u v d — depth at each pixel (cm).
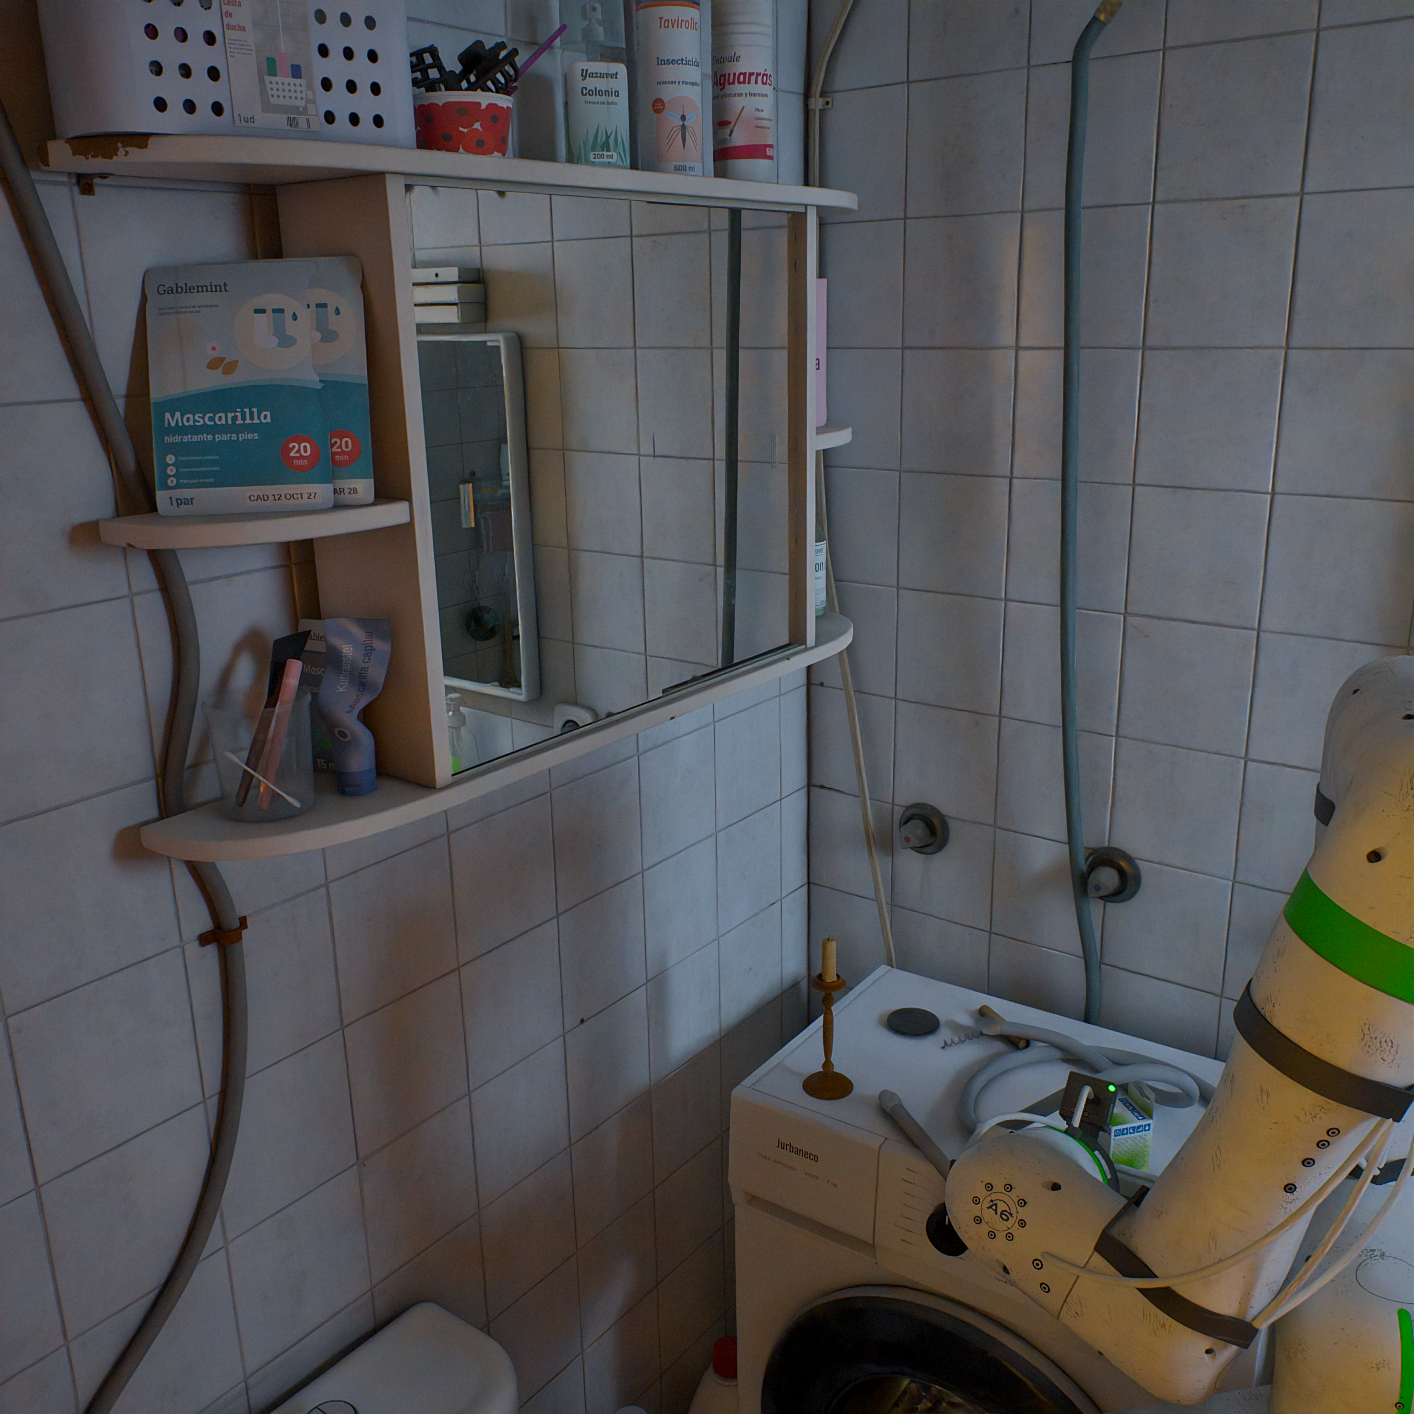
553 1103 158.5
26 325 96.4
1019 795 173.2
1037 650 166.7
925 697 178.1
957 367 164.1
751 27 137.7
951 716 176.5
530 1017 152.7
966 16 153.1
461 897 140.9
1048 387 157.9
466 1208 149.2
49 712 102.3
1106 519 157.4
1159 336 148.8
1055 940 175.2
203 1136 119.7
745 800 181.1
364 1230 137.4
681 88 133.7
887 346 169.2
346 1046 131.4
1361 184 133.5
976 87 154.5
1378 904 81.4
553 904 152.8
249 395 102.8
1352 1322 91.1
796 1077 159.6
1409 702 87.8
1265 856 155.7
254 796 113.7
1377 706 90.2
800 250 145.9
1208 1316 92.5
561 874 153.1
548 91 132.8
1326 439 141.1
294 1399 129.4
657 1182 178.7
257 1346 128.5
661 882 168.7
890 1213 147.0
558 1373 168.0
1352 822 83.5
